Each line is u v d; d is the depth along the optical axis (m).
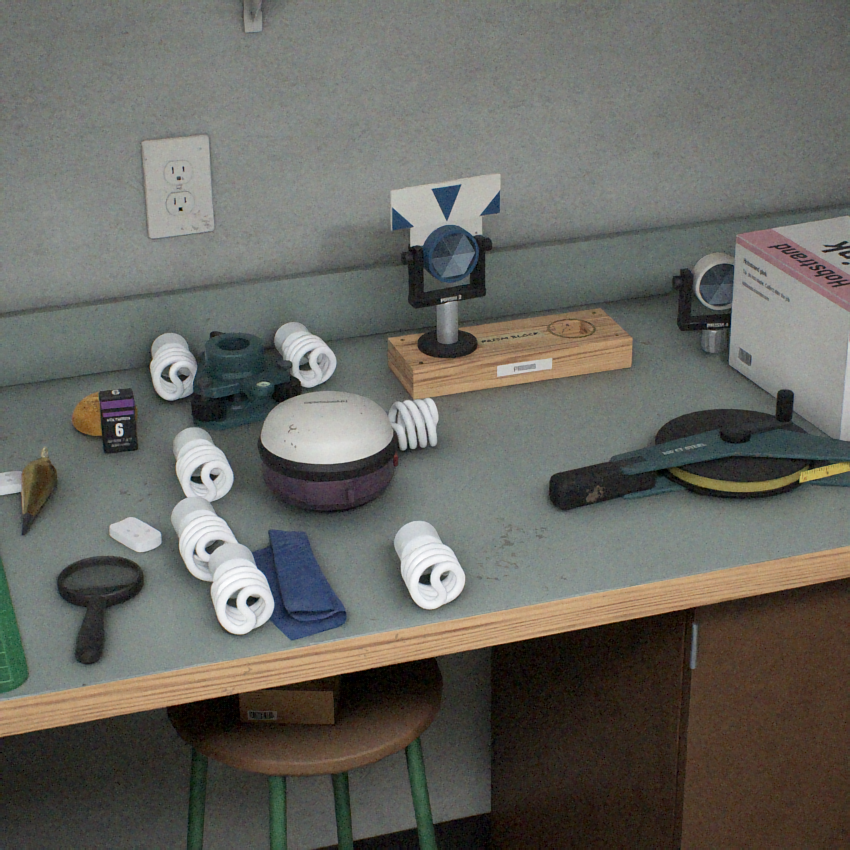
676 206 2.654
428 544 1.966
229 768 2.800
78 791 2.735
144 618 1.952
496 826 2.963
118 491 2.189
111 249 2.425
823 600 2.200
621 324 2.591
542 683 2.662
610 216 2.628
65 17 2.288
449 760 2.920
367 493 2.111
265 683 1.909
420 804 2.433
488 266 2.578
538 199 2.583
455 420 2.341
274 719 2.313
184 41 2.346
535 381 2.435
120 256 2.432
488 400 2.389
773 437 2.217
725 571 2.033
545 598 1.981
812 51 2.622
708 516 2.129
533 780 2.761
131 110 2.360
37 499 2.135
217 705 2.349
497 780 2.923
